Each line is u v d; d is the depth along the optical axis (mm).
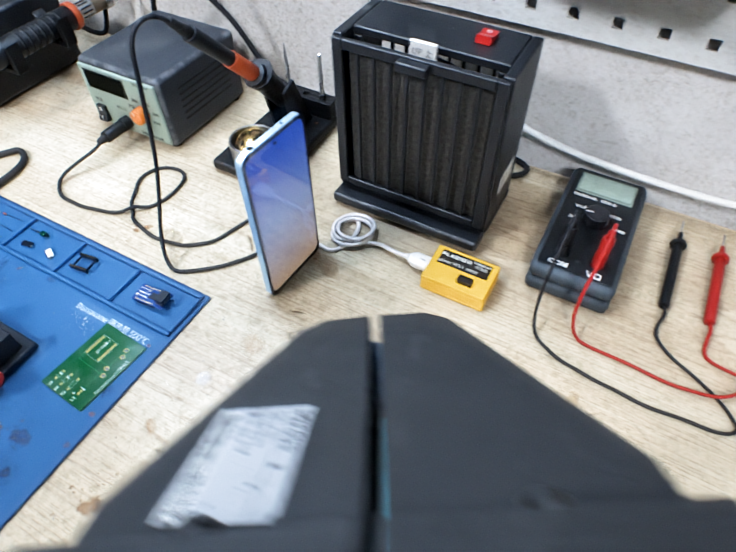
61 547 53
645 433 427
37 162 643
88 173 630
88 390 447
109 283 522
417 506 63
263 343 482
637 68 521
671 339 483
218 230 570
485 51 443
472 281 498
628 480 64
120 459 415
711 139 533
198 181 620
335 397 89
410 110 488
